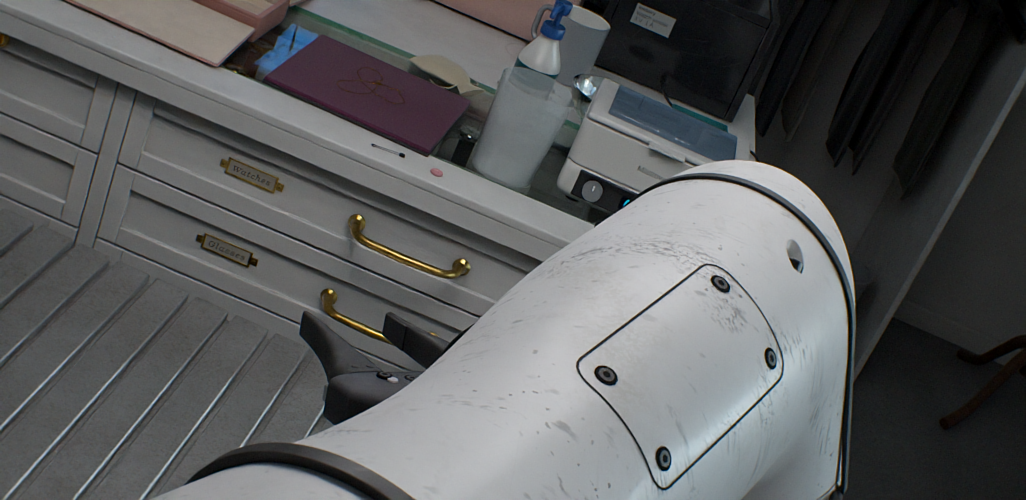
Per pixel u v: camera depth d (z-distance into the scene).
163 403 1.440
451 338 1.686
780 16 3.521
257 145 1.616
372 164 1.587
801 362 0.476
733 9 2.067
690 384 0.424
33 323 1.449
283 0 1.792
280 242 1.662
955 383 3.967
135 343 1.487
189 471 1.348
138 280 1.588
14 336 1.418
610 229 0.486
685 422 0.417
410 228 1.636
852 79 3.798
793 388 0.470
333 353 0.773
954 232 4.080
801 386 0.477
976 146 3.401
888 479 3.355
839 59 3.927
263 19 1.728
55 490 1.255
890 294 3.612
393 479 0.336
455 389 0.390
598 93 1.695
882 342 4.017
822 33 3.627
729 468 0.436
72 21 1.599
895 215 3.864
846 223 4.122
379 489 0.324
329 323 1.697
